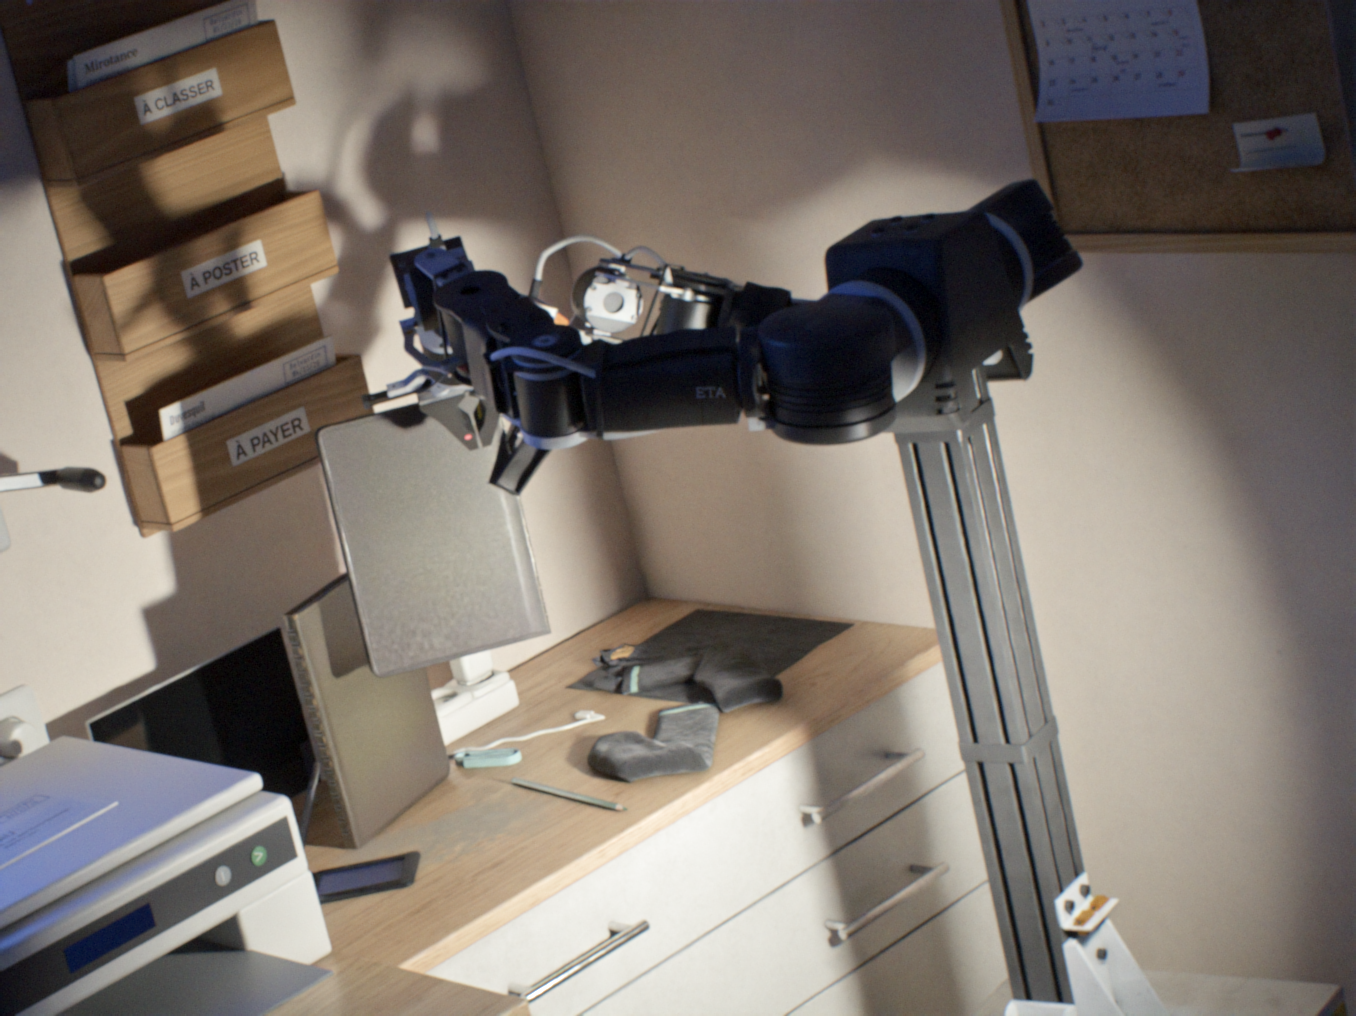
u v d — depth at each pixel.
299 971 2.752
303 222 3.255
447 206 3.449
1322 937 3.122
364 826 3.155
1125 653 3.175
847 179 3.216
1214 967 3.239
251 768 3.257
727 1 3.248
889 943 3.291
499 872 3.012
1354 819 3.041
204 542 3.277
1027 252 2.772
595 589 3.620
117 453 3.204
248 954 2.812
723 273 3.392
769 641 3.413
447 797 3.221
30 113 3.099
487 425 2.968
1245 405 2.959
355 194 3.370
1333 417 2.892
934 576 2.789
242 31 3.193
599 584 3.623
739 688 3.241
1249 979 3.005
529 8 3.462
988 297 2.711
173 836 2.809
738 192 3.333
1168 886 3.245
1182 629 3.110
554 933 2.999
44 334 3.141
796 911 3.202
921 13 3.070
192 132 3.163
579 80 3.446
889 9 3.097
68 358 3.160
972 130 3.076
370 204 3.383
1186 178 2.904
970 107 3.068
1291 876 3.123
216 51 3.174
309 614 3.095
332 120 3.345
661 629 3.535
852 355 2.566
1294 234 2.835
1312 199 2.814
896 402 2.625
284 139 3.307
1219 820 3.164
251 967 2.784
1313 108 2.780
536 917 2.984
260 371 3.234
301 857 2.849
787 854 3.188
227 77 3.185
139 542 3.227
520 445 3.052
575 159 3.495
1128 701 3.195
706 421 2.626
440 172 3.440
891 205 3.186
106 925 2.721
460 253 2.823
